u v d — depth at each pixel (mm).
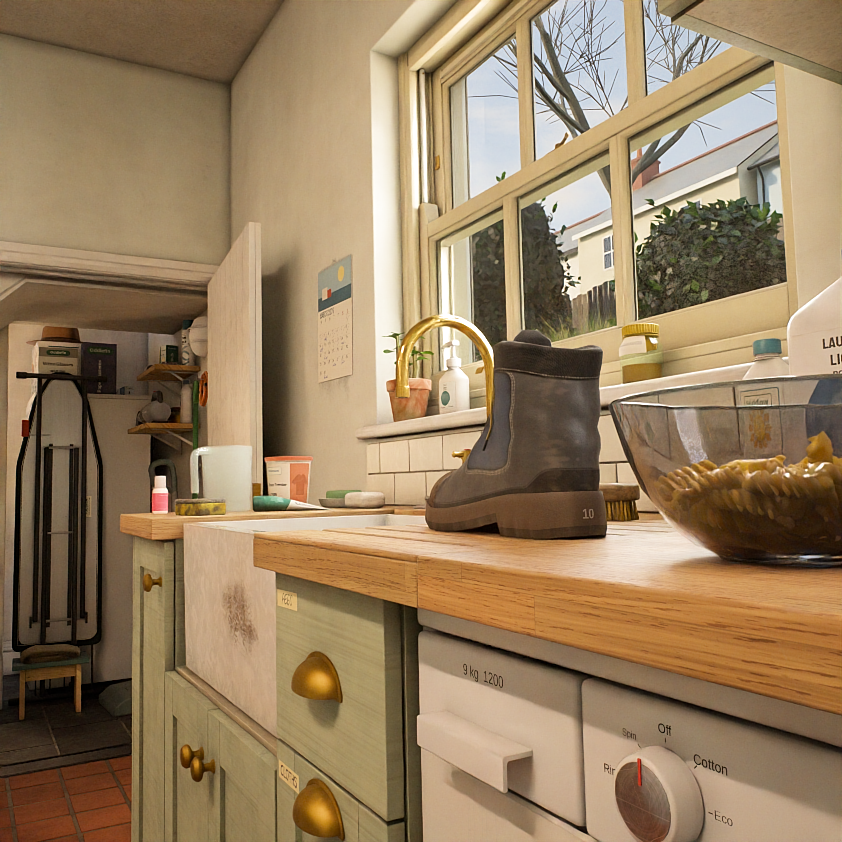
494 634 605
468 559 560
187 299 3353
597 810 500
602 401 1285
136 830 1669
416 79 2148
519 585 491
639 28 1506
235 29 2896
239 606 1153
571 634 448
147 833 1610
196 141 3208
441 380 1782
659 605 391
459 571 550
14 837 2229
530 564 517
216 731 1159
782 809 388
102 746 2998
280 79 2748
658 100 1373
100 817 2347
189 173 3183
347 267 2219
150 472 3664
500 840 596
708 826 426
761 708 401
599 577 441
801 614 325
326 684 783
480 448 845
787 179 1152
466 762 584
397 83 2162
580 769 520
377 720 710
